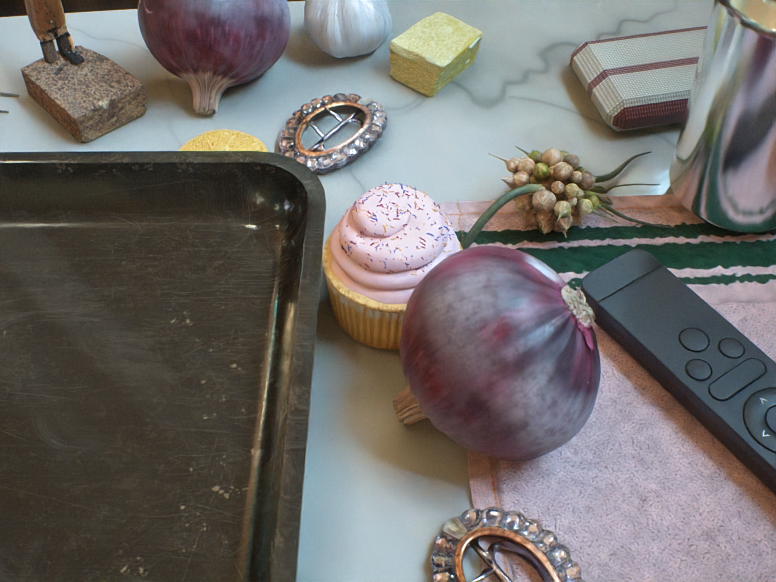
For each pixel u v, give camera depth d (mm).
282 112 540
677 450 391
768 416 380
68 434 400
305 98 548
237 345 429
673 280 428
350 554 367
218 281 454
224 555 364
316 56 574
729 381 391
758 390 389
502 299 345
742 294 445
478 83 555
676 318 414
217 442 396
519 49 576
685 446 392
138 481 385
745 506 374
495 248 369
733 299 443
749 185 439
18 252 469
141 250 468
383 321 412
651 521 371
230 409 407
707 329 410
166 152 474
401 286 401
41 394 413
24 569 360
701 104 434
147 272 459
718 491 379
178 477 386
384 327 415
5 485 384
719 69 413
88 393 413
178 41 504
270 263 461
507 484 383
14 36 596
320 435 402
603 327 426
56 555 364
